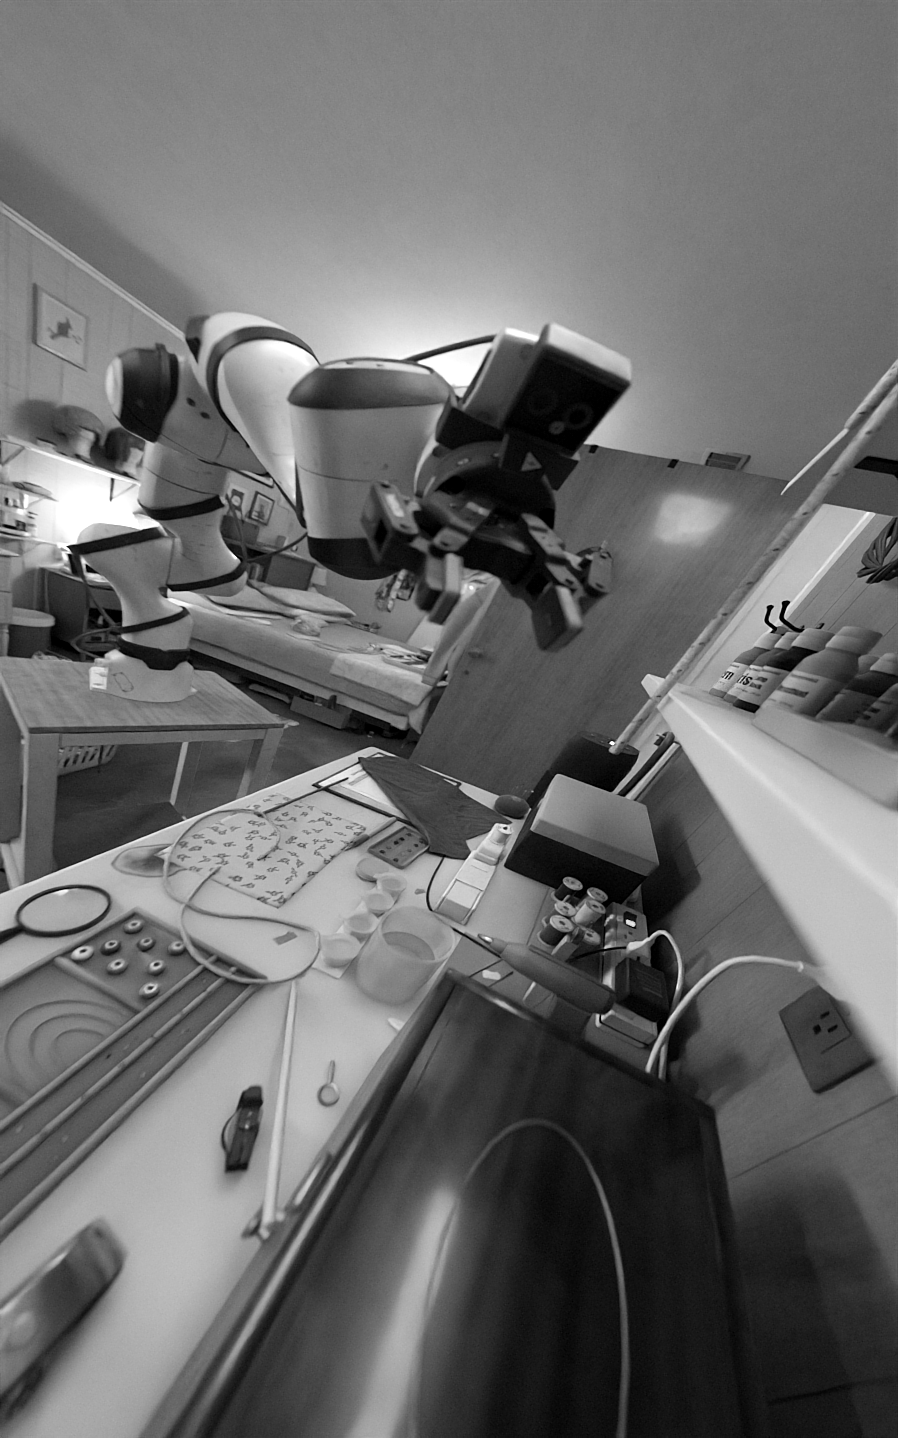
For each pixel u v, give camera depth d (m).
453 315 1.665
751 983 0.402
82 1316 0.176
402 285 1.580
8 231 1.835
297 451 0.329
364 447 0.307
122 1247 0.204
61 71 1.140
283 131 1.130
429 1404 0.135
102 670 0.956
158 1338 0.209
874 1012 0.056
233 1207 0.257
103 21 0.992
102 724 0.744
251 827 0.602
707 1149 0.232
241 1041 0.343
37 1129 0.262
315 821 0.657
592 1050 0.270
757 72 0.771
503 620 2.047
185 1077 0.310
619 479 1.731
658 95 0.841
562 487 1.805
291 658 2.777
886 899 0.065
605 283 1.315
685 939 0.546
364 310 1.795
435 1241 0.169
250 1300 0.146
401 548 0.197
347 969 0.431
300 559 3.996
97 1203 0.244
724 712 0.314
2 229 1.820
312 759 2.322
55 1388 0.191
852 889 0.071
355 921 0.474
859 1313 0.209
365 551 0.378
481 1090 0.227
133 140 1.290
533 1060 0.250
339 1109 0.318
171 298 2.151
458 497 0.240
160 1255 0.233
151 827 1.161
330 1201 0.174
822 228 0.992
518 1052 0.253
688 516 1.692
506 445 0.221
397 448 0.313
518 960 0.382
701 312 1.320
